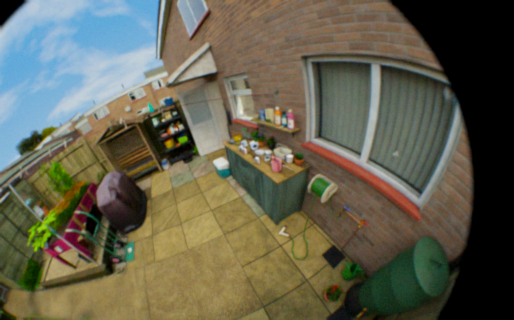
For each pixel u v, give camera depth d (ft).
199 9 4.526
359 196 3.238
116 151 13.583
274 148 6.564
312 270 4.509
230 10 3.352
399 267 1.205
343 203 4.026
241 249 6.379
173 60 15.774
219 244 6.923
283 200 5.725
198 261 6.490
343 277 3.626
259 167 5.859
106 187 8.069
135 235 8.912
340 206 4.212
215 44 6.131
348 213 3.808
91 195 9.684
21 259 6.646
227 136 14.637
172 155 15.596
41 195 12.689
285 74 3.847
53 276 6.717
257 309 4.140
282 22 2.330
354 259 3.835
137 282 6.192
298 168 5.107
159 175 14.481
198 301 4.970
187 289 5.498
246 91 7.114
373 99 1.796
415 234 1.302
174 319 4.481
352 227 3.796
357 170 3.027
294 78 3.625
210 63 7.523
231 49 5.377
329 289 3.363
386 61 0.878
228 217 8.072
